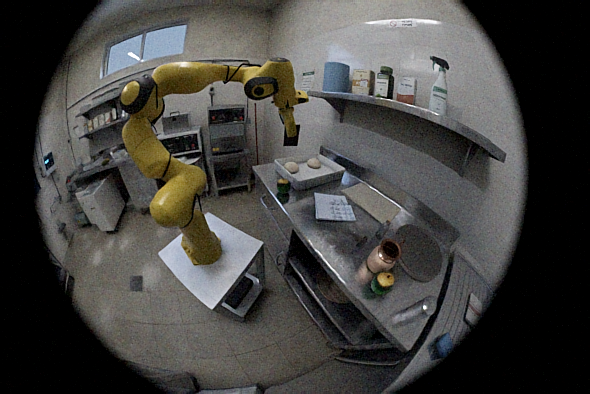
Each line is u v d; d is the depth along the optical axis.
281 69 0.367
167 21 0.816
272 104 1.974
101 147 1.025
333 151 1.121
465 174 0.279
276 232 0.854
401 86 0.435
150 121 0.305
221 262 0.501
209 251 0.473
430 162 0.472
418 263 0.312
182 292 0.751
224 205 1.869
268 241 1.072
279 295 0.907
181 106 1.624
